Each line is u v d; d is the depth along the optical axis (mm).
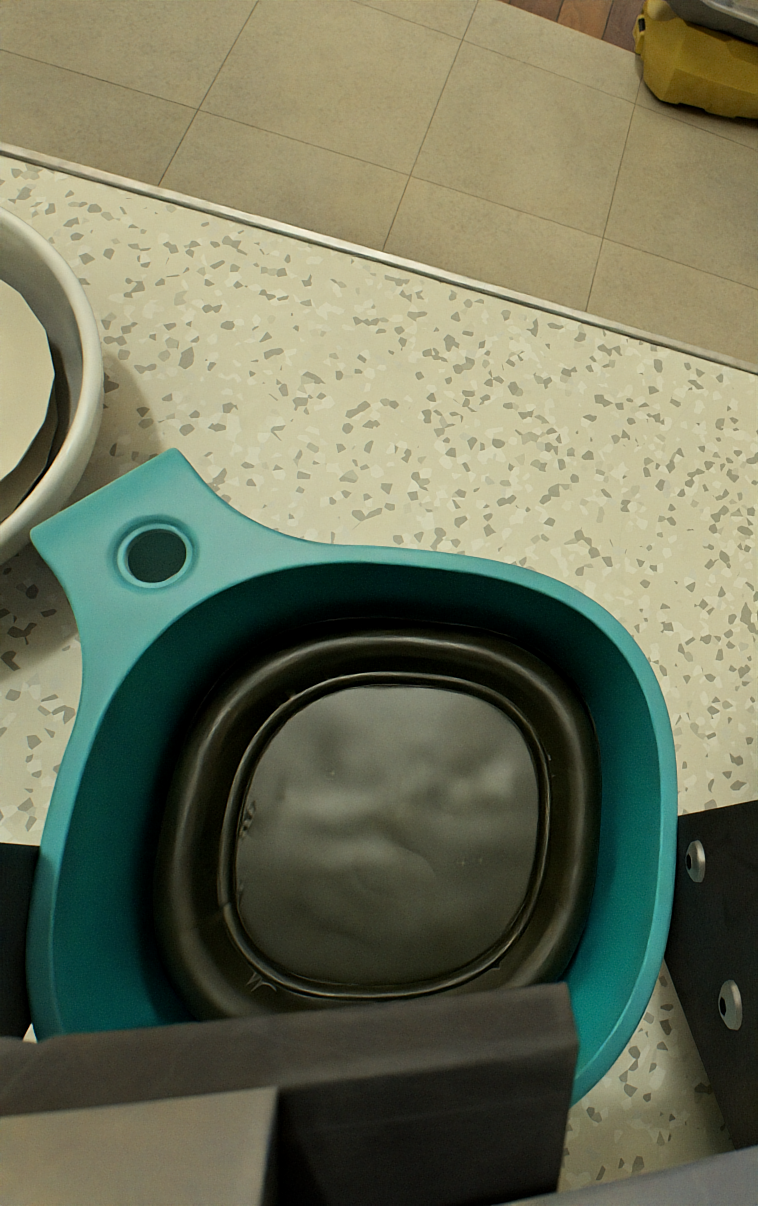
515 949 134
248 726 130
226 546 115
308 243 186
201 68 1119
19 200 164
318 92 1179
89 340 135
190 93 1101
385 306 189
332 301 184
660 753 130
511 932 135
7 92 1002
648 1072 160
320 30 1212
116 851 113
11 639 141
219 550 115
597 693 156
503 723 148
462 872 136
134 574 135
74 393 146
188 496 115
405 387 185
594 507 193
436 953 130
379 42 1246
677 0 1223
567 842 140
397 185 1182
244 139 1112
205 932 118
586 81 1379
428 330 191
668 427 208
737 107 1426
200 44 1129
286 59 1175
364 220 1145
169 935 114
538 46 1364
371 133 1192
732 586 201
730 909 107
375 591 138
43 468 140
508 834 141
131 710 111
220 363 170
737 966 103
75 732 101
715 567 201
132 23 1098
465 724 146
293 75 1171
